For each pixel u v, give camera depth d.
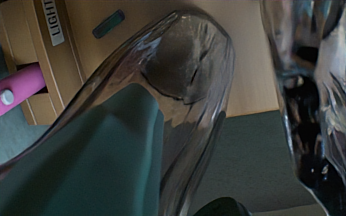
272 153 0.346
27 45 0.219
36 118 0.233
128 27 0.252
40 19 0.216
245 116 0.458
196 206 0.279
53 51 0.227
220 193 0.294
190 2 0.242
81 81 0.259
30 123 0.235
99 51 0.261
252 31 0.240
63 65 0.237
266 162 0.331
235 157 0.355
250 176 0.312
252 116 0.453
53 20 0.233
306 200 0.252
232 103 0.255
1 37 0.221
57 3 0.243
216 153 0.373
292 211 0.229
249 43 0.242
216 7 0.240
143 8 0.247
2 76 0.225
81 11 0.255
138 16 0.249
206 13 0.242
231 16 0.240
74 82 0.248
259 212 0.239
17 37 0.219
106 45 0.259
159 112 0.069
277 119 0.425
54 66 0.224
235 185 0.302
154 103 0.067
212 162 0.355
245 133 0.408
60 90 0.226
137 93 0.063
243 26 0.240
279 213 0.231
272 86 0.248
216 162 0.353
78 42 0.262
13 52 0.222
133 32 0.253
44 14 0.222
